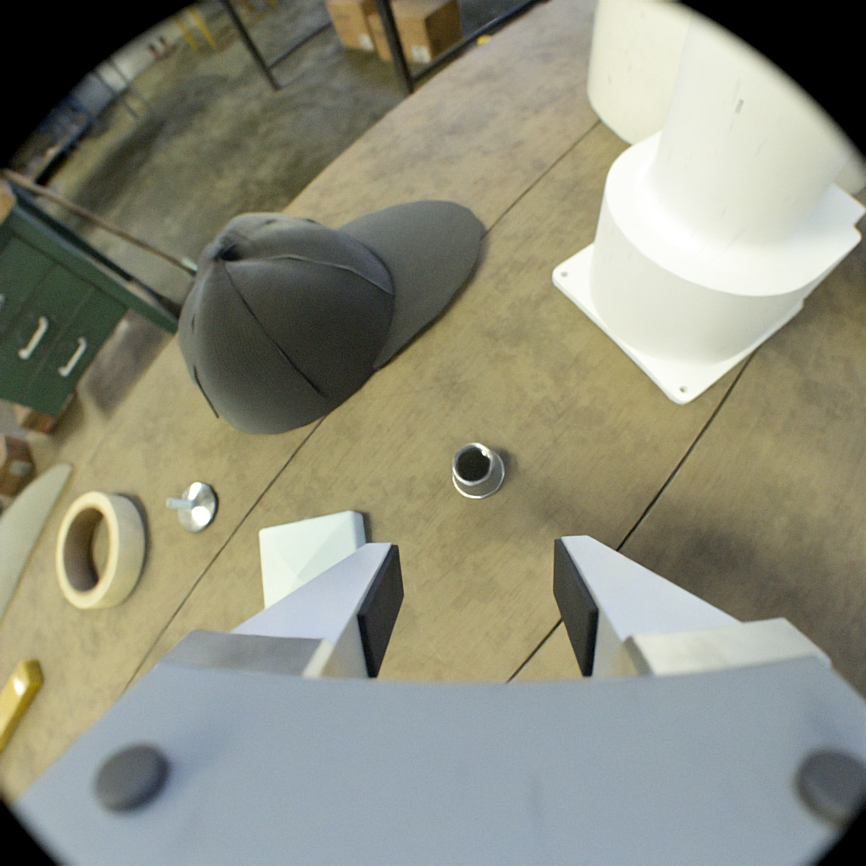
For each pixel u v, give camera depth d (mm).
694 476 200
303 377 231
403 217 270
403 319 252
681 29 155
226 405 240
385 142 317
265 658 50
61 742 269
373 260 247
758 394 200
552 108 282
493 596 214
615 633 55
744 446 196
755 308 148
